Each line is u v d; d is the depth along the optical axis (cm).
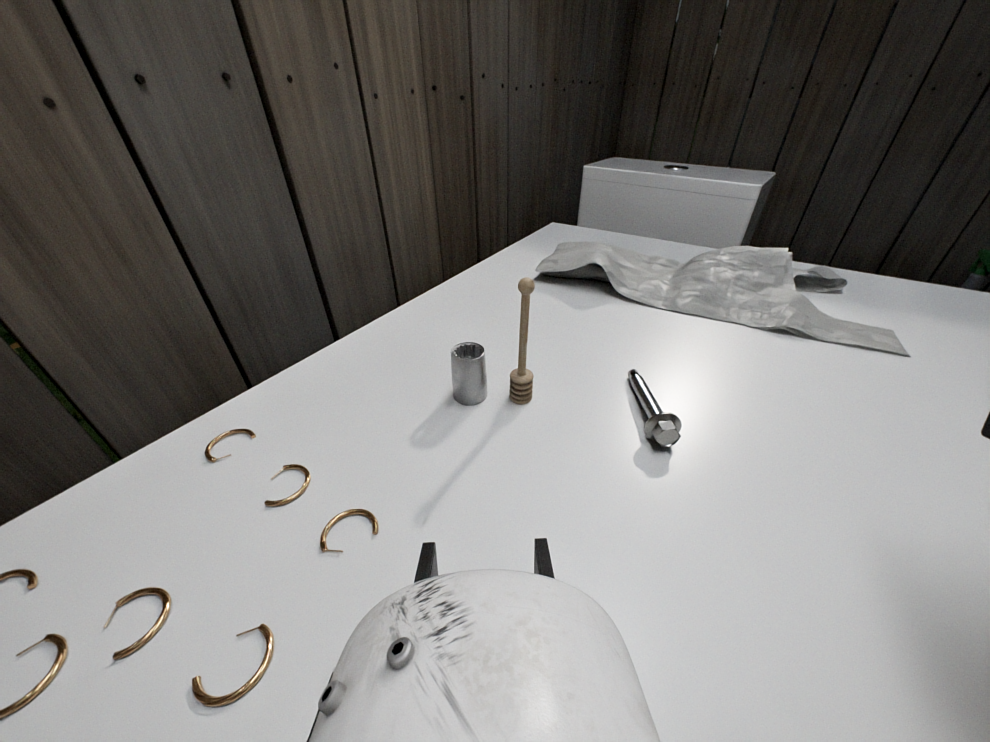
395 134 60.8
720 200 74.1
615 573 21.9
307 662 18.5
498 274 56.5
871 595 20.9
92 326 36.1
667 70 149.7
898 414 32.3
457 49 68.1
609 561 22.4
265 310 50.6
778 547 23.1
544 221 122.7
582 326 44.3
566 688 7.4
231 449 29.4
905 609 20.3
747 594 20.9
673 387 35.3
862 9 119.0
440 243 79.5
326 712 7.7
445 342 41.6
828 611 20.3
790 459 28.5
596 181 86.7
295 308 54.3
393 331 43.5
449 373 37.1
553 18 93.0
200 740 16.3
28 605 20.6
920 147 128.2
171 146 37.6
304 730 16.6
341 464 28.2
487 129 82.0
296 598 20.9
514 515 24.8
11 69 28.3
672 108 153.5
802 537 23.6
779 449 29.3
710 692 17.6
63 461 37.0
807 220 151.5
